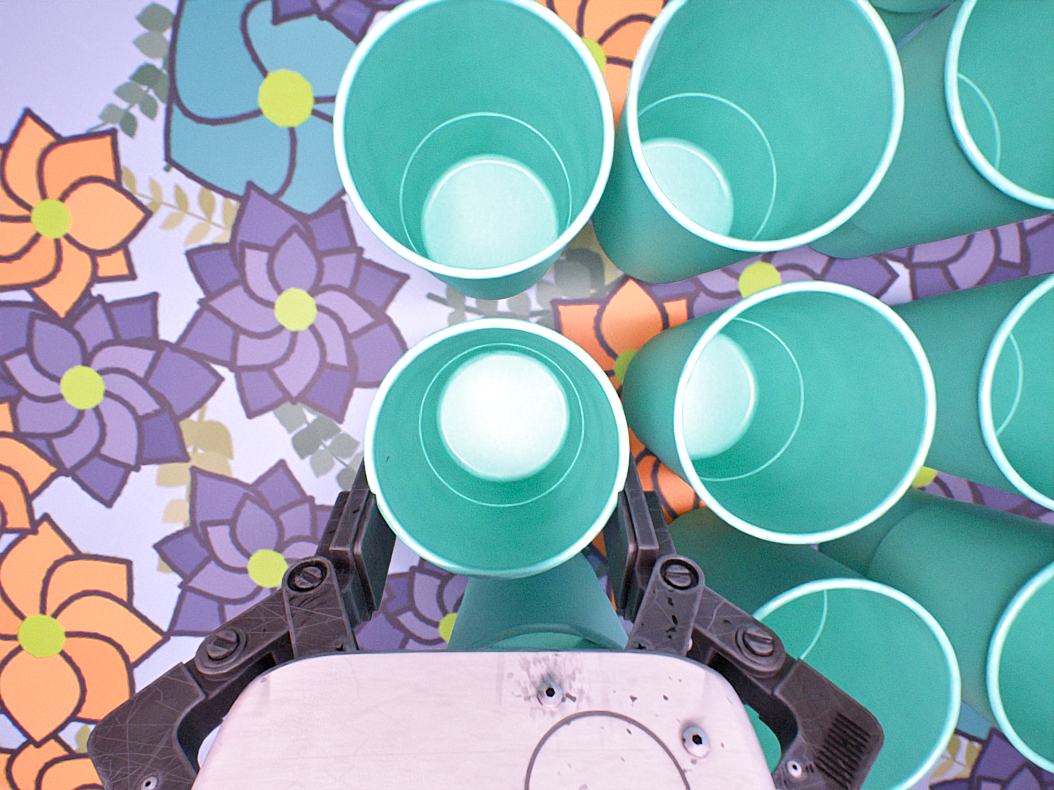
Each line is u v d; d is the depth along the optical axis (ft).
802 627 0.738
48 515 0.802
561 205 0.718
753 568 0.572
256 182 0.762
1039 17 0.544
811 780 0.321
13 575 0.810
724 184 0.765
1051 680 0.632
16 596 0.813
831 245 0.741
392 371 0.470
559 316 0.788
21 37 0.738
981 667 0.523
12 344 0.777
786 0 0.478
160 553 0.811
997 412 0.702
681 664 0.333
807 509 0.547
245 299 0.777
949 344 0.537
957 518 0.639
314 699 0.310
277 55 0.747
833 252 0.761
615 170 0.552
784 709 0.360
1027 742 0.548
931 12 0.651
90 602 0.816
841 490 0.545
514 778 0.271
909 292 0.794
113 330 0.778
